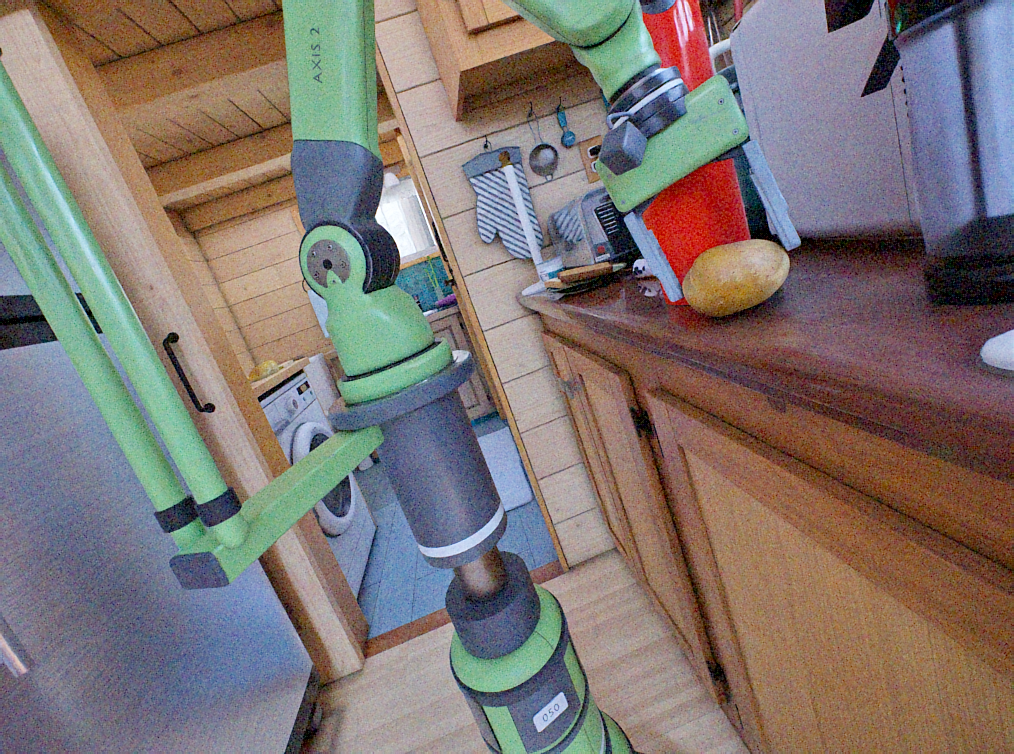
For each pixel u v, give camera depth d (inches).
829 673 16.08
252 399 50.58
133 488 32.42
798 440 13.81
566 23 13.28
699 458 19.68
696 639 31.53
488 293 48.75
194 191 89.29
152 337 42.62
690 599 30.39
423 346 17.77
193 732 30.01
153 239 42.41
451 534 18.32
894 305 11.08
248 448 45.63
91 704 24.65
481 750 38.76
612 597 49.45
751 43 19.33
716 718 34.93
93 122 40.05
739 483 16.92
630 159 11.88
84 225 9.71
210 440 44.96
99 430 31.42
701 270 13.97
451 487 18.07
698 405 19.63
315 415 73.05
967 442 6.83
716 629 26.21
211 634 34.49
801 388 9.98
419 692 46.44
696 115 12.87
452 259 47.42
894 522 10.71
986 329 8.53
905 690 12.43
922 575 10.07
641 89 12.98
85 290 9.64
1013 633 8.47
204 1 50.45
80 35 48.96
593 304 26.00
